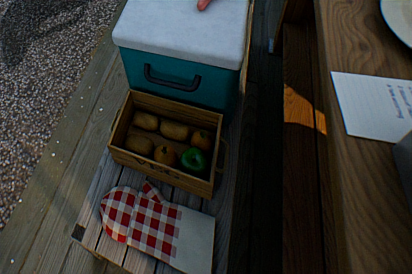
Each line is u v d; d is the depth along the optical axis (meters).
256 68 1.406
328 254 0.752
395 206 0.329
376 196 0.339
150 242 0.767
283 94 1.074
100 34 1.800
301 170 0.894
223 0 0.861
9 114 1.525
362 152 0.372
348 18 0.520
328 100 0.434
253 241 0.962
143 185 0.875
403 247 0.305
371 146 0.375
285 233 0.799
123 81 1.517
